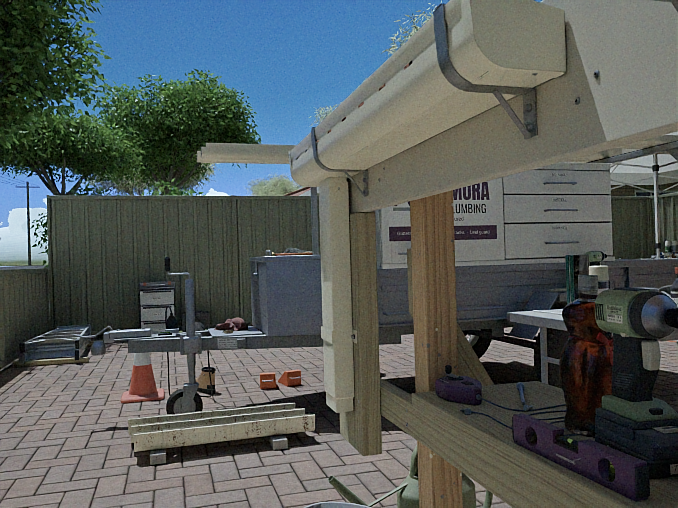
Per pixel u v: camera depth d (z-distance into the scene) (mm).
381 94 885
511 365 4742
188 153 28958
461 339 1302
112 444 2960
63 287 7294
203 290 7765
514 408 1046
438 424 1082
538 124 703
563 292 3246
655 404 759
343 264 1400
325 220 1429
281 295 3309
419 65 751
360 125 990
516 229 3395
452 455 1032
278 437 2841
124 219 7498
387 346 5958
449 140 924
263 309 3444
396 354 5450
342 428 1517
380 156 1139
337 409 1395
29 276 6321
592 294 891
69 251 7297
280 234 8035
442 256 1214
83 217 7367
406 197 1096
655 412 739
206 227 7787
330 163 1238
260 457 2702
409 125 883
